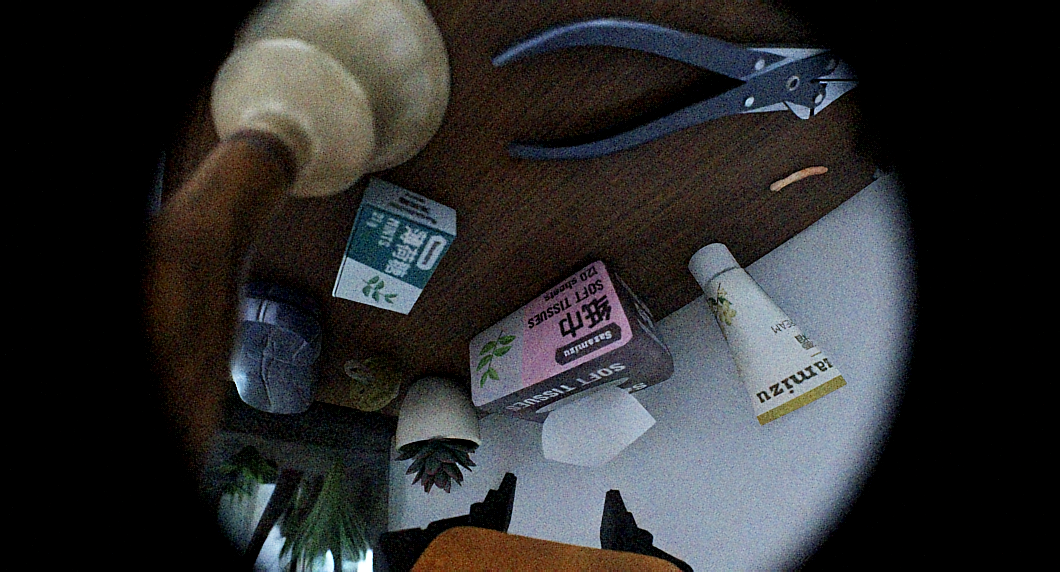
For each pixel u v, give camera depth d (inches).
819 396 5.79
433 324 9.28
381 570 4.10
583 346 7.11
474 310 9.09
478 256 7.52
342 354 9.74
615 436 7.52
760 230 8.46
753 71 4.40
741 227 8.24
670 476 9.58
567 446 8.46
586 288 7.79
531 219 6.95
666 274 9.31
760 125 5.87
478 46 4.26
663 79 4.99
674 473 9.53
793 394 6.22
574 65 4.67
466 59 4.37
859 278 7.69
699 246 8.57
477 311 9.15
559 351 7.47
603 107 5.27
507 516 6.13
